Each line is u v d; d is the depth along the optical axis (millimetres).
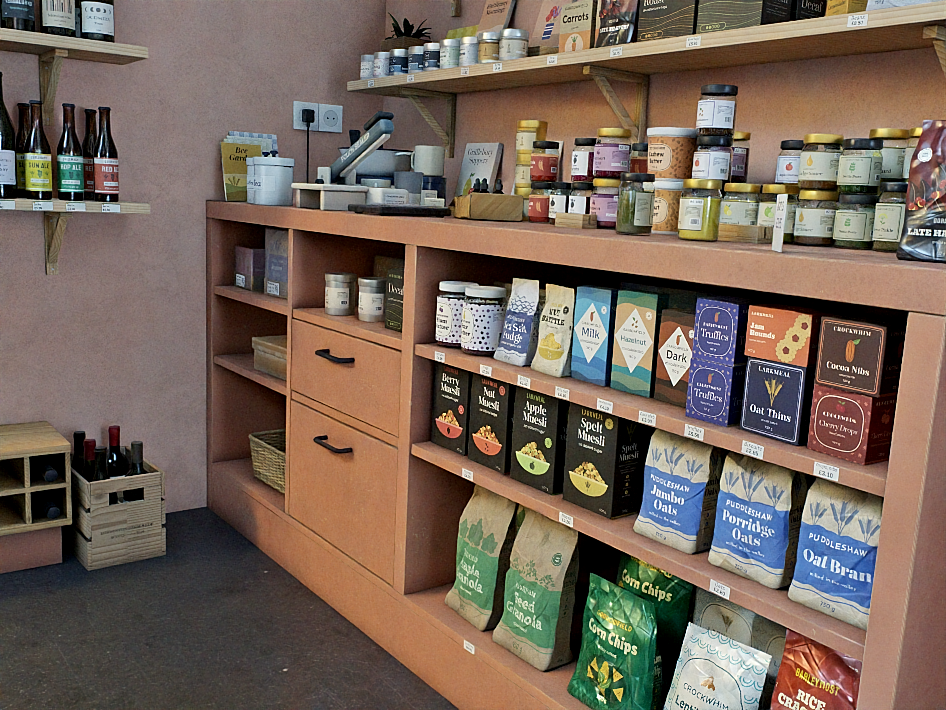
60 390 2585
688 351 1398
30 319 2508
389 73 2594
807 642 1292
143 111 2592
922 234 1151
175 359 2766
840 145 1537
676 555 1380
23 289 2485
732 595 1276
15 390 2515
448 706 1841
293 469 2378
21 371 2516
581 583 2082
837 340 1153
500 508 1827
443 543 2016
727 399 1295
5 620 2103
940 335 1015
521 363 1687
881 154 1486
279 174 2455
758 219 1557
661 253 1328
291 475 2390
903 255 1167
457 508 2023
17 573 2352
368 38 2966
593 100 2259
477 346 1769
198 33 2646
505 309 1780
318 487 2269
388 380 1969
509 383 1706
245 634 2093
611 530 1471
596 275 2155
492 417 1755
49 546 2405
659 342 1445
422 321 1885
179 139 2664
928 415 1031
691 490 1382
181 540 2620
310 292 2351
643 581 1630
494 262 1969
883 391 1117
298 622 2163
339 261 2386
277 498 2547
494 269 1973
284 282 2516
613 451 1505
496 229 1631
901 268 1044
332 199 2230
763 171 1883
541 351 1648
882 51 1655
